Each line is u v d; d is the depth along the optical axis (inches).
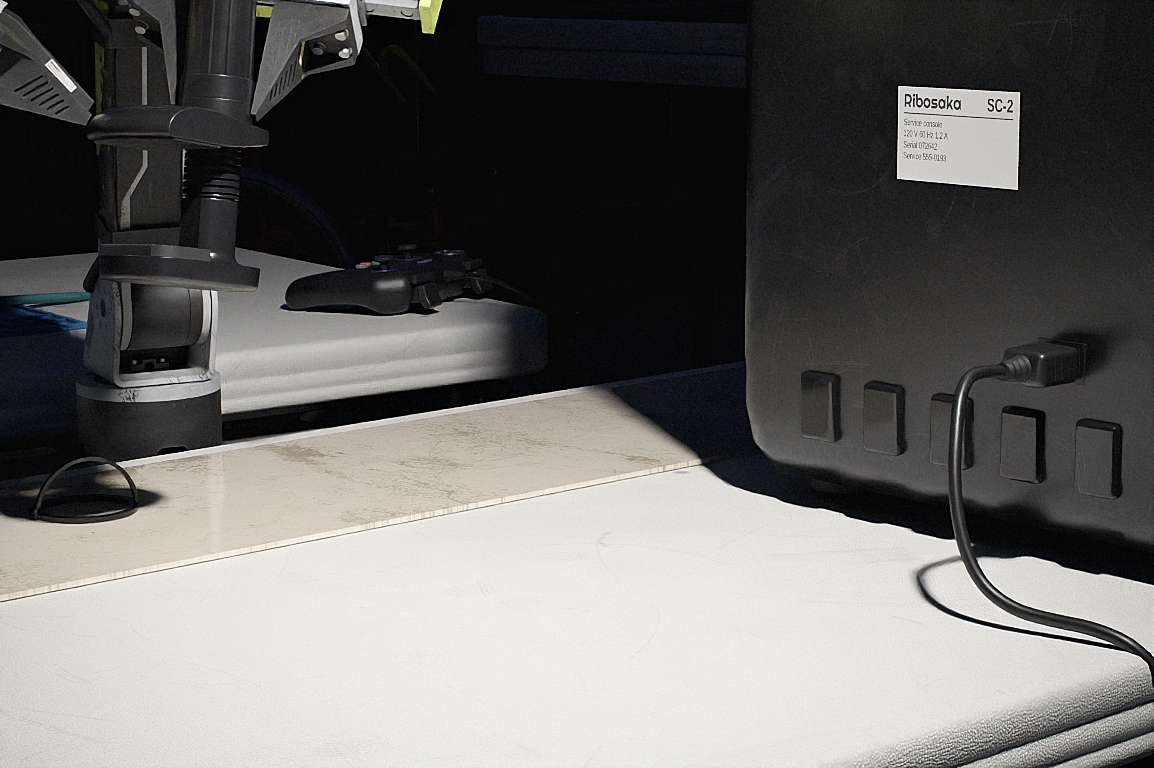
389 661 40.53
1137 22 43.04
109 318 62.42
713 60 143.56
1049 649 40.92
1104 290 44.27
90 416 63.33
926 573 45.83
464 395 175.89
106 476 53.97
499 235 177.42
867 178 48.27
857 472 49.86
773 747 36.10
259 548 47.81
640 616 43.09
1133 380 44.03
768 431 51.35
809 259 49.73
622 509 51.12
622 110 265.61
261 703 38.36
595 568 46.37
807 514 50.55
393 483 53.07
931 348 47.55
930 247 47.26
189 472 54.31
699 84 144.71
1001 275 46.02
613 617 43.04
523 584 45.27
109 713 37.92
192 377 63.55
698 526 49.60
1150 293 43.52
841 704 38.09
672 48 146.11
